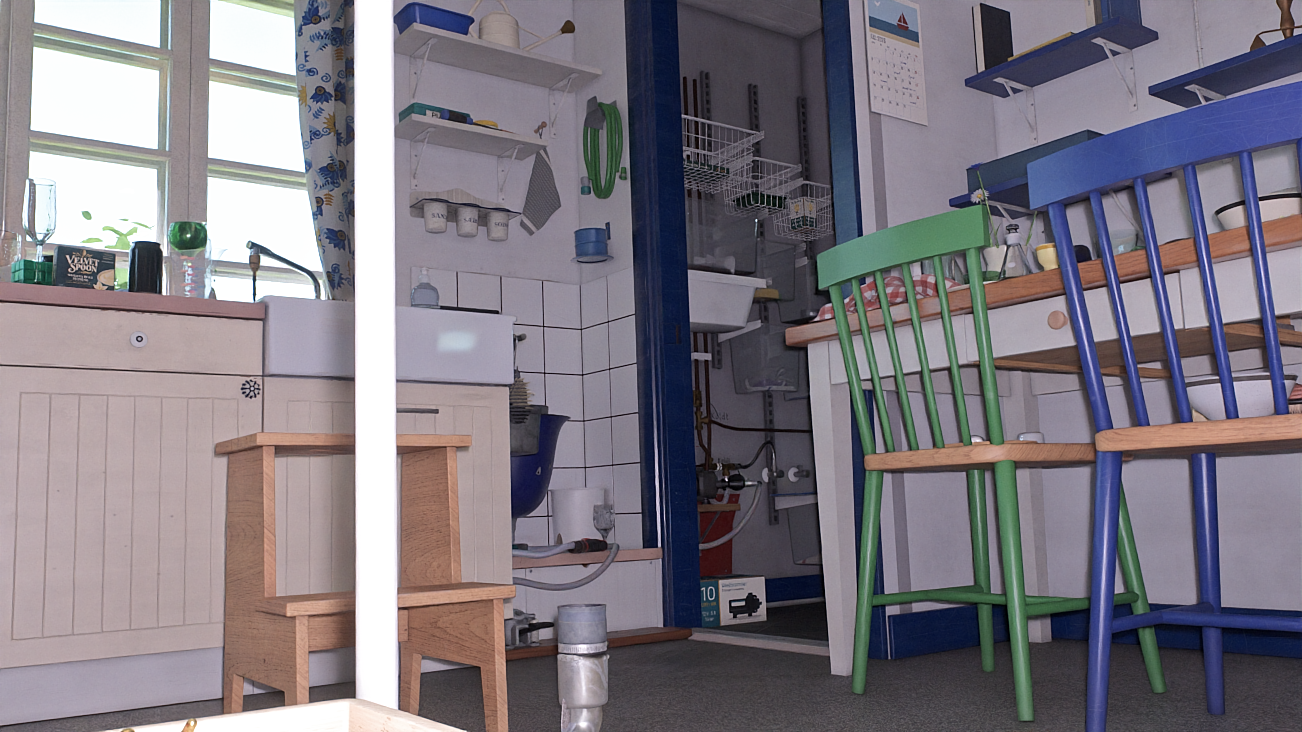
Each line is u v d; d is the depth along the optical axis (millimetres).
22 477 2060
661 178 3305
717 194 3976
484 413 2649
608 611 3057
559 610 1615
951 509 2688
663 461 3206
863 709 1906
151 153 2851
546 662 2648
